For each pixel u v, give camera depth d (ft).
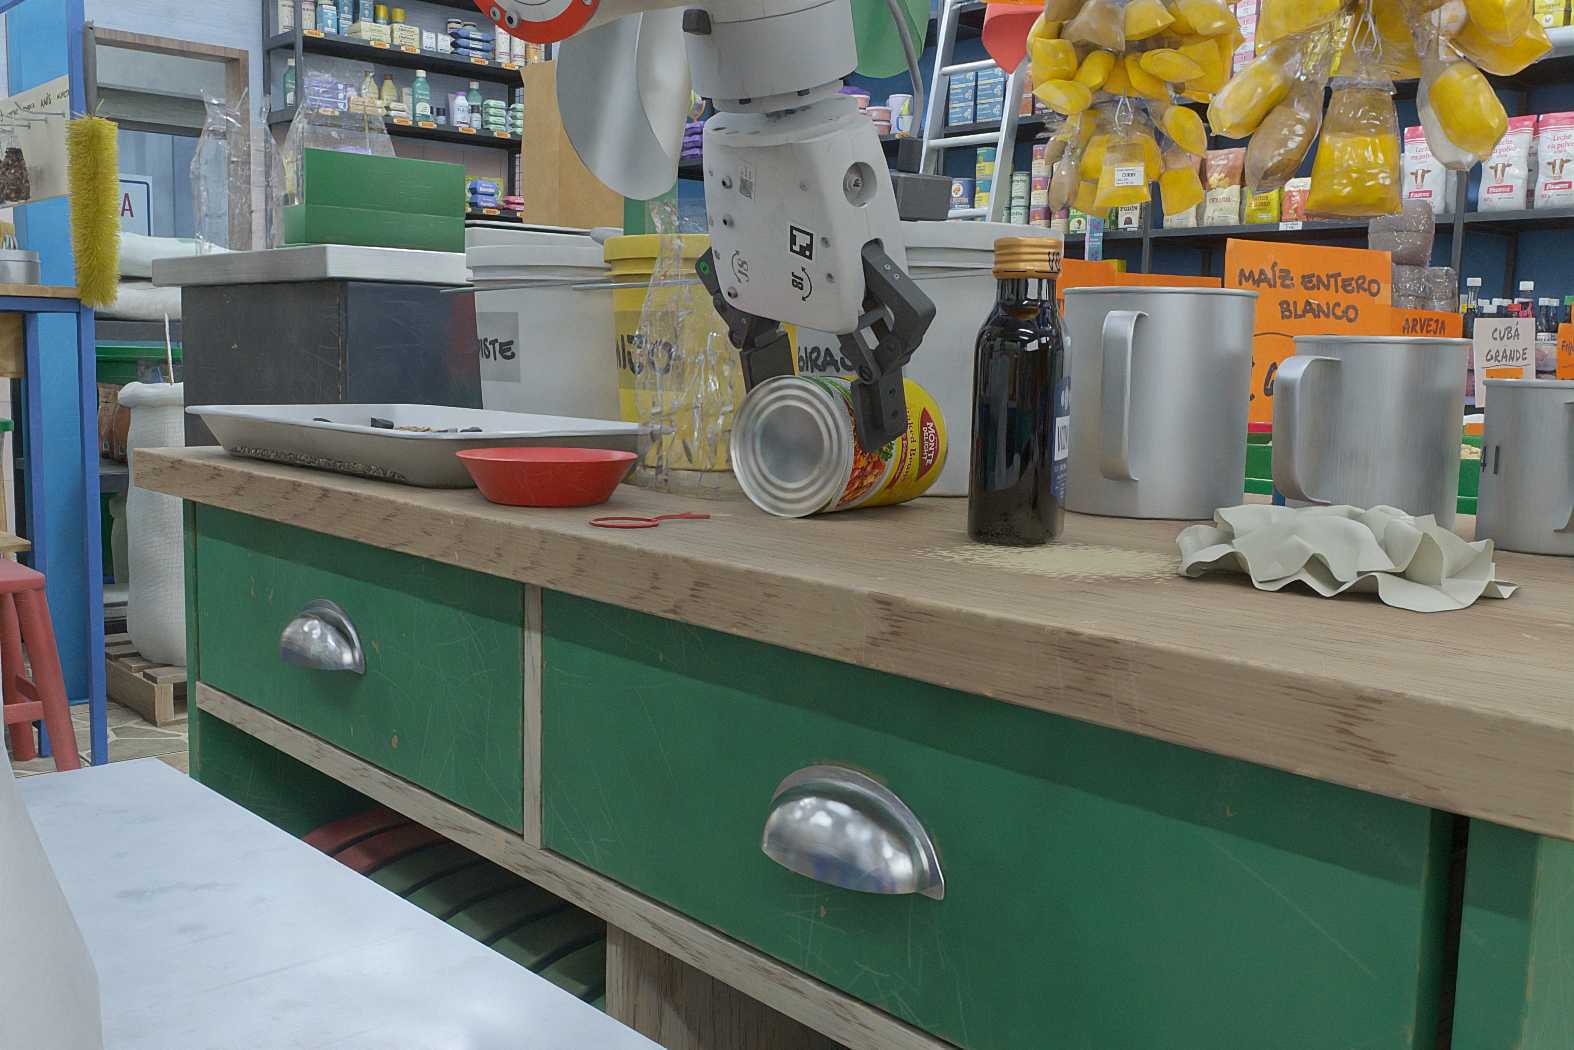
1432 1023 1.429
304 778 3.982
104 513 14.257
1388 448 2.400
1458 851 1.459
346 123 20.898
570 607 2.438
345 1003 1.138
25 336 9.596
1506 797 1.228
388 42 20.198
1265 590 1.842
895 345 2.323
